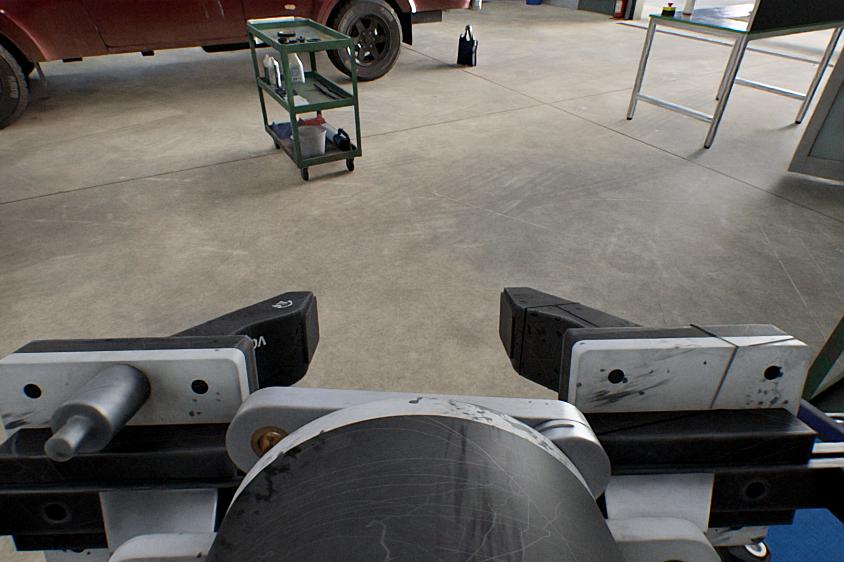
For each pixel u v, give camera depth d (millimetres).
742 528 103
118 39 3970
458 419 62
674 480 85
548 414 74
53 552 100
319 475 54
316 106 2921
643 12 9120
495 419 65
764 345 91
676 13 3814
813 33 7559
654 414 93
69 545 89
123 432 89
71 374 88
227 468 85
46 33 3743
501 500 50
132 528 76
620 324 128
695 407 94
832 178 3240
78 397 77
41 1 3633
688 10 3752
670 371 92
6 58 3672
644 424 90
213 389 90
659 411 94
